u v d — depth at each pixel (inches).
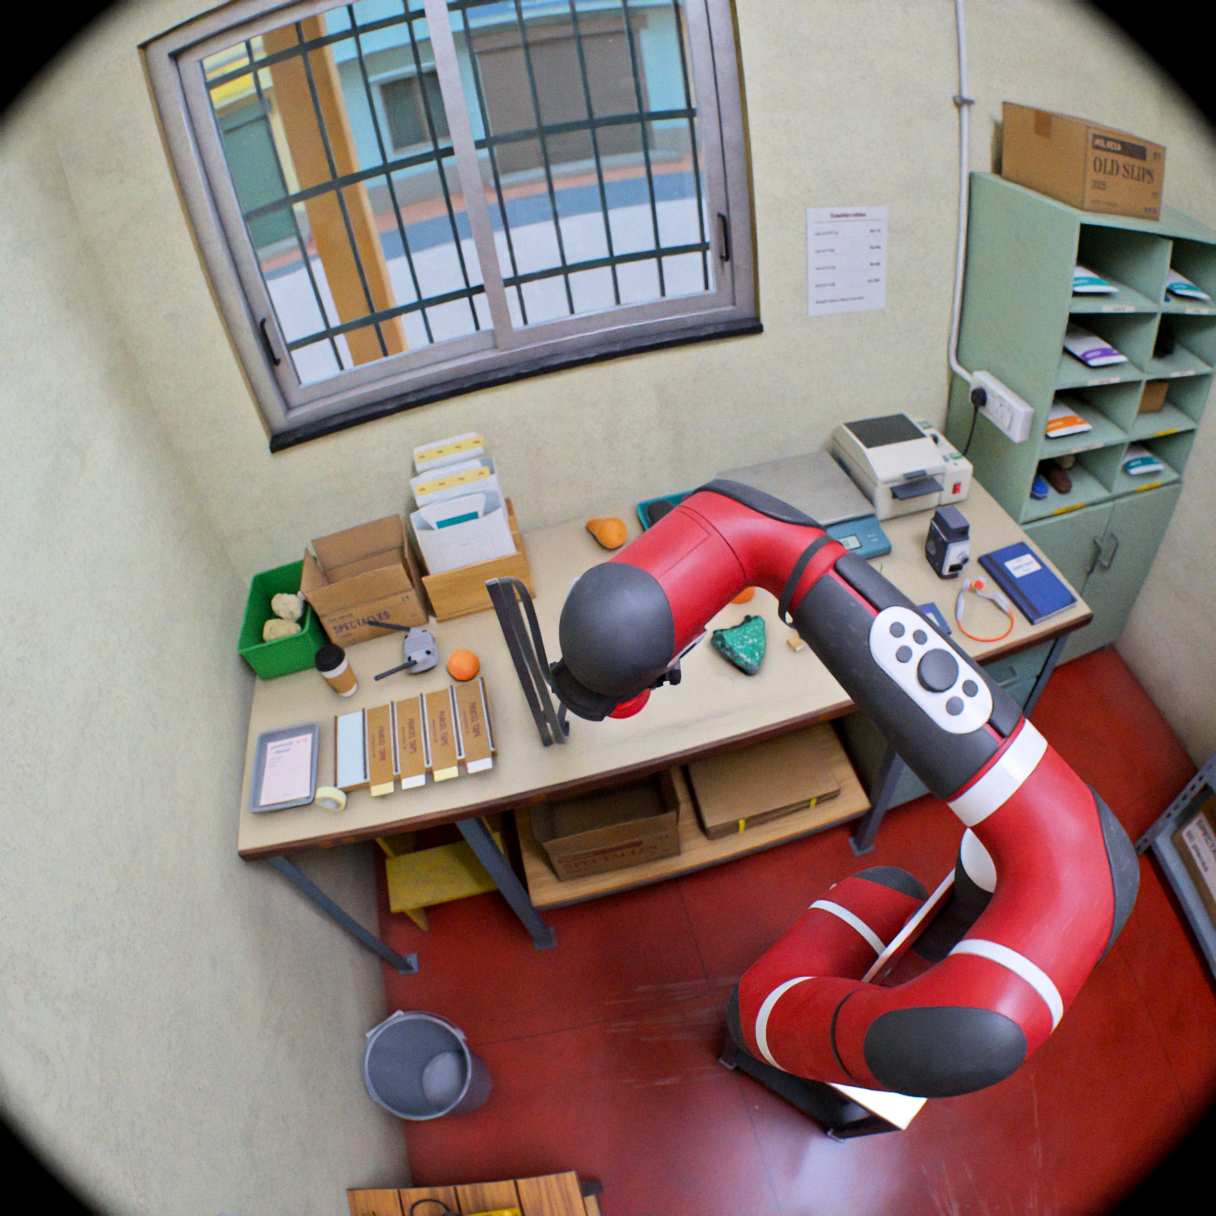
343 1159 41.49
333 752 50.20
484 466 57.58
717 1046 58.99
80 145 30.88
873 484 57.33
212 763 47.55
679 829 66.75
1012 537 56.33
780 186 47.59
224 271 43.49
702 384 59.49
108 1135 20.22
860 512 56.93
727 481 21.56
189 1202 22.67
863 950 27.12
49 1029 20.38
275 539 60.11
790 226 50.24
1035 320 47.51
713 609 20.91
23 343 29.45
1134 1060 45.36
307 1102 41.17
